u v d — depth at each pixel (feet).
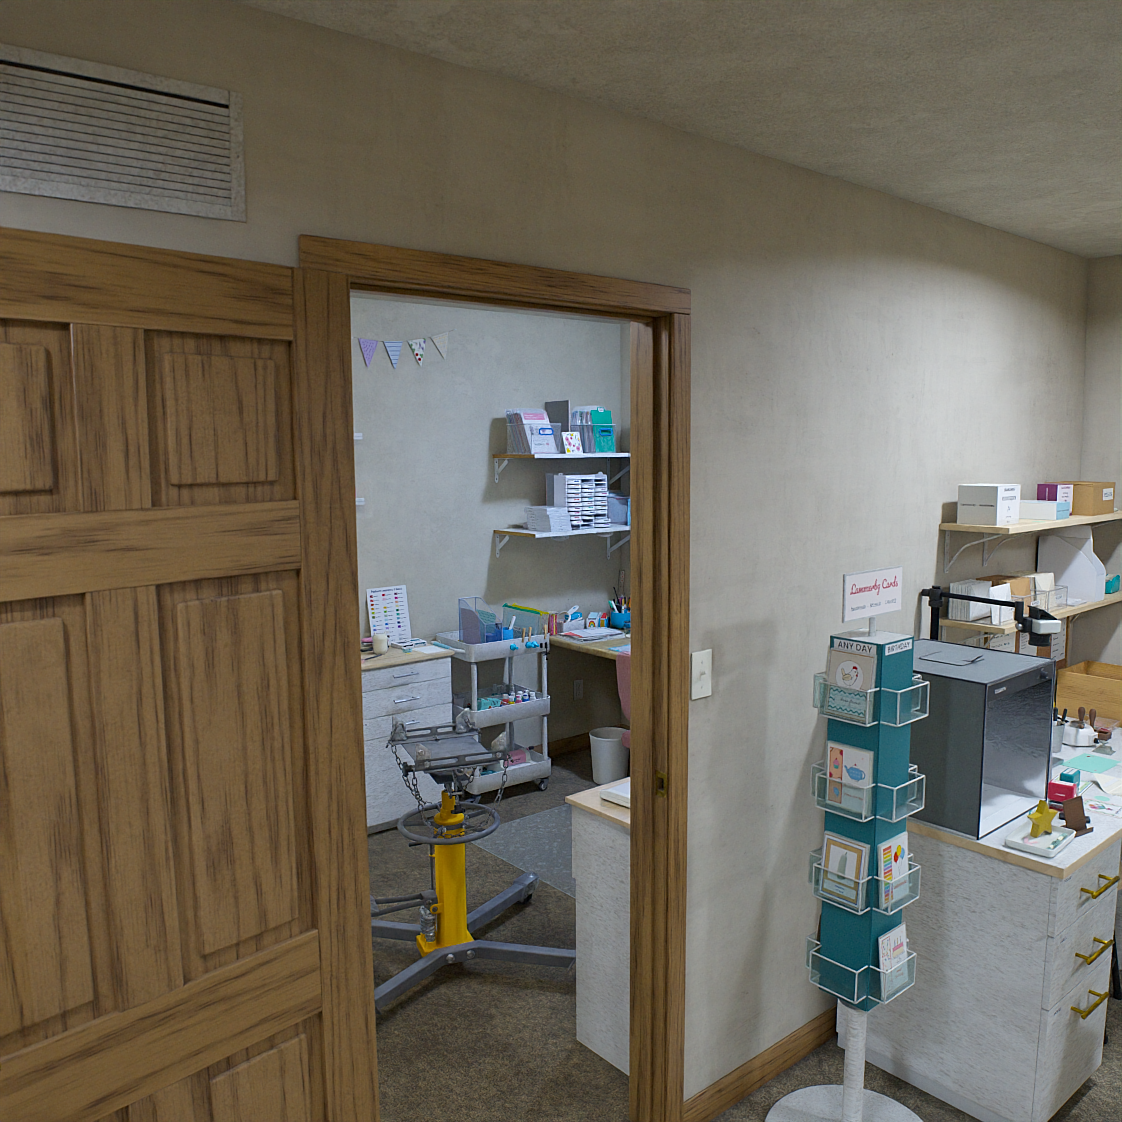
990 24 5.086
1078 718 11.142
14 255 3.913
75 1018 4.345
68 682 4.240
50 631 4.143
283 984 5.147
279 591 4.992
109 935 4.447
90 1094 4.380
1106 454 11.623
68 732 4.230
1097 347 11.598
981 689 7.641
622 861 8.480
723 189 7.238
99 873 4.396
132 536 4.379
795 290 7.893
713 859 7.809
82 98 4.365
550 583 17.438
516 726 17.200
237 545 4.779
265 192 4.982
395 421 15.125
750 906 8.187
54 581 4.133
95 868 4.380
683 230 6.997
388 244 5.473
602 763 16.219
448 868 10.336
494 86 5.842
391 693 14.095
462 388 15.879
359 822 5.461
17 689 4.055
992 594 9.418
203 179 4.760
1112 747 10.069
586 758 17.719
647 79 5.929
